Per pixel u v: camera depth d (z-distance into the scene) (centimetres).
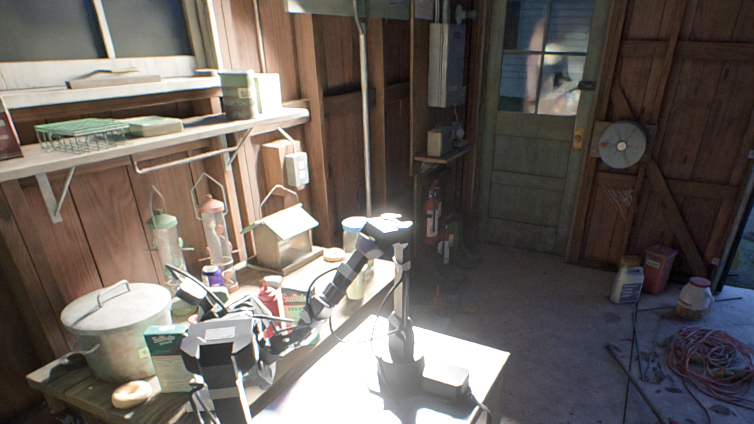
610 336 301.1
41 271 124.0
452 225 372.6
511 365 272.6
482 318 316.9
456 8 321.4
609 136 325.6
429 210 334.0
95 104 127.4
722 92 312.1
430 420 119.0
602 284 364.0
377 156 280.7
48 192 121.2
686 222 354.6
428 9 284.4
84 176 137.4
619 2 305.1
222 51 160.6
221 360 67.0
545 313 324.3
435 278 333.0
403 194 326.2
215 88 161.2
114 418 115.6
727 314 328.2
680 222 349.8
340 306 160.8
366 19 221.3
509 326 308.9
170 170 162.7
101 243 146.0
